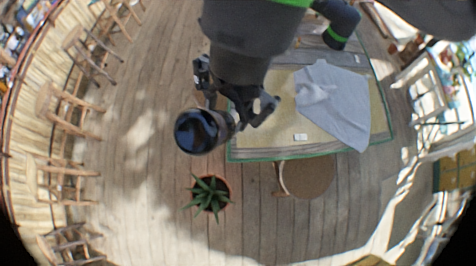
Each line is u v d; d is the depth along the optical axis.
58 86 1.079
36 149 0.660
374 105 0.610
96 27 1.635
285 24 0.114
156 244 0.905
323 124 0.590
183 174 1.198
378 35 1.823
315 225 0.954
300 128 0.592
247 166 1.216
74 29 0.953
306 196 0.709
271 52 0.133
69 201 0.662
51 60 0.935
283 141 0.576
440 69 0.703
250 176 1.181
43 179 0.644
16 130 0.419
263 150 0.568
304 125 0.596
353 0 0.865
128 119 1.406
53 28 0.870
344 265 0.678
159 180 1.172
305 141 0.570
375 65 1.579
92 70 1.679
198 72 0.237
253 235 0.967
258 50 0.129
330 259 0.758
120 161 1.230
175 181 1.173
